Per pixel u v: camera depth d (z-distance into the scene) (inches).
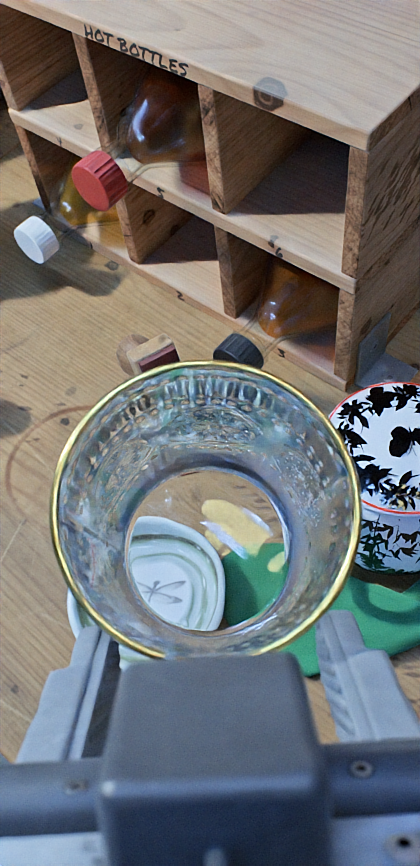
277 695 4.75
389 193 16.39
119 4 17.61
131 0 17.65
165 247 24.37
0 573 19.40
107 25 17.18
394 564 16.82
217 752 4.24
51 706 7.31
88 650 8.31
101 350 23.01
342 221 18.63
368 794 5.08
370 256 17.40
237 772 4.08
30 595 18.99
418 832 4.67
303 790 4.00
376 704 6.91
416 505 15.28
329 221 18.67
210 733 4.42
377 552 16.60
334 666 7.74
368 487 15.54
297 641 17.48
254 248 21.10
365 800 5.02
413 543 16.15
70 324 23.70
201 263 23.83
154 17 17.15
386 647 16.95
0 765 5.67
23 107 22.41
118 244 24.67
